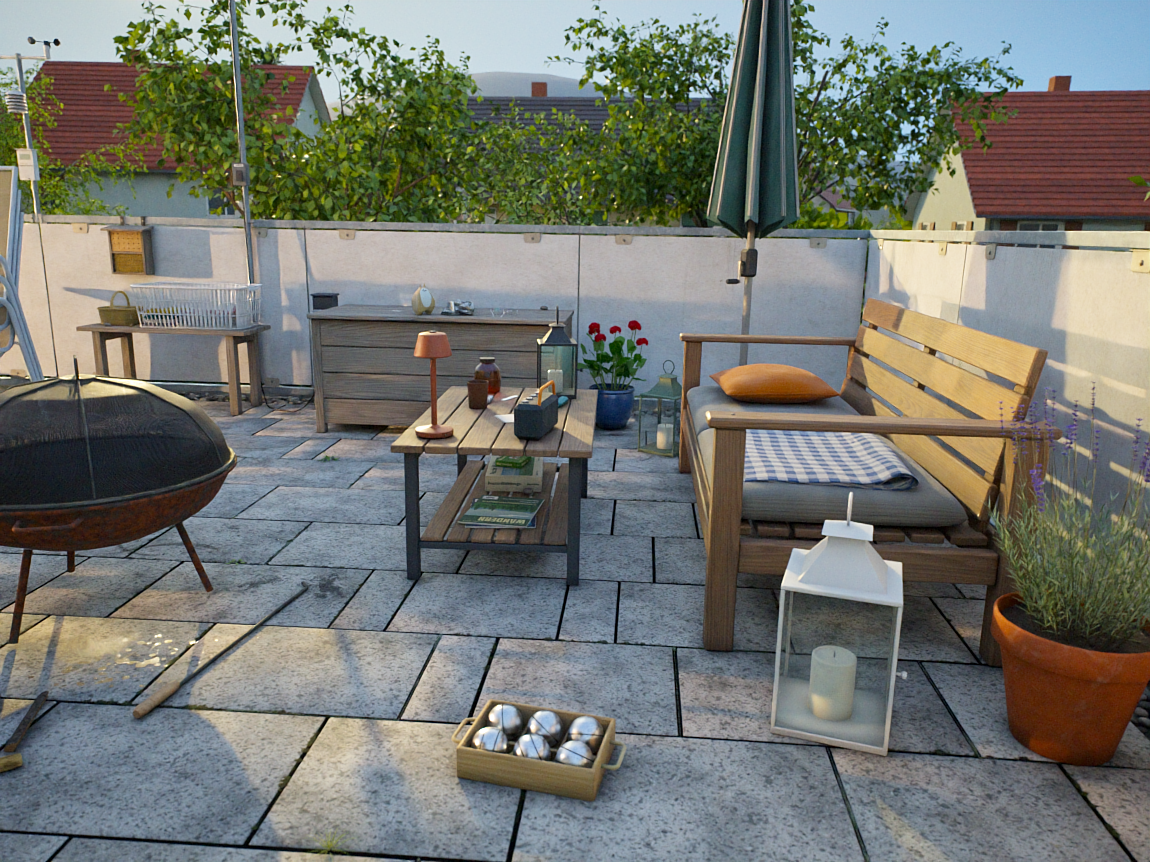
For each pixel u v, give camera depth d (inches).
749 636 88.74
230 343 182.20
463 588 99.28
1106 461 88.93
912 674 81.92
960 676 81.70
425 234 192.15
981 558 81.74
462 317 164.20
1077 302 95.98
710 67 773.44
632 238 188.66
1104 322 90.30
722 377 130.81
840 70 793.73
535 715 68.36
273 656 83.06
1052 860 58.14
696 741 70.42
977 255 124.91
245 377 202.91
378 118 458.67
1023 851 58.89
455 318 163.01
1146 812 63.18
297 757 67.59
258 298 191.87
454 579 101.76
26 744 68.91
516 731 68.59
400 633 88.05
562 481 123.25
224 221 195.07
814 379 125.02
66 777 64.91
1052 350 101.28
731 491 81.69
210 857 56.97
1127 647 67.51
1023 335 109.01
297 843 58.32
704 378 194.11
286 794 63.24
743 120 156.73
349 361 167.73
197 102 468.36
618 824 60.55
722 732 71.77
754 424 79.90
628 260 189.76
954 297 133.36
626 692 77.68
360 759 67.41
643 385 195.59
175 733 70.54
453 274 193.59
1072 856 58.57
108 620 90.04
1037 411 104.46
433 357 97.21
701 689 78.39
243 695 76.19
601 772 64.67
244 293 182.91
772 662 83.58
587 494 135.00
